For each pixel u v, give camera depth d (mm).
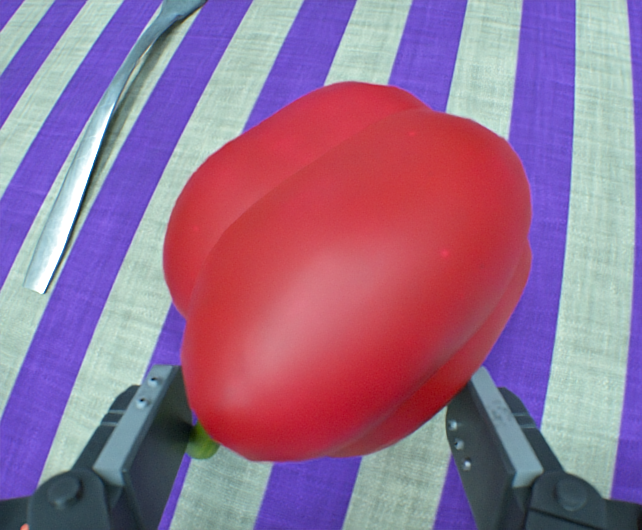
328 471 122
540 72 164
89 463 76
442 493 117
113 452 75
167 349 139
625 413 118
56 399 136
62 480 64
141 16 199
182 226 82
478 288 74
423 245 68
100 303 147
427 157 76
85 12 207
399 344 65
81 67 191
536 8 177
